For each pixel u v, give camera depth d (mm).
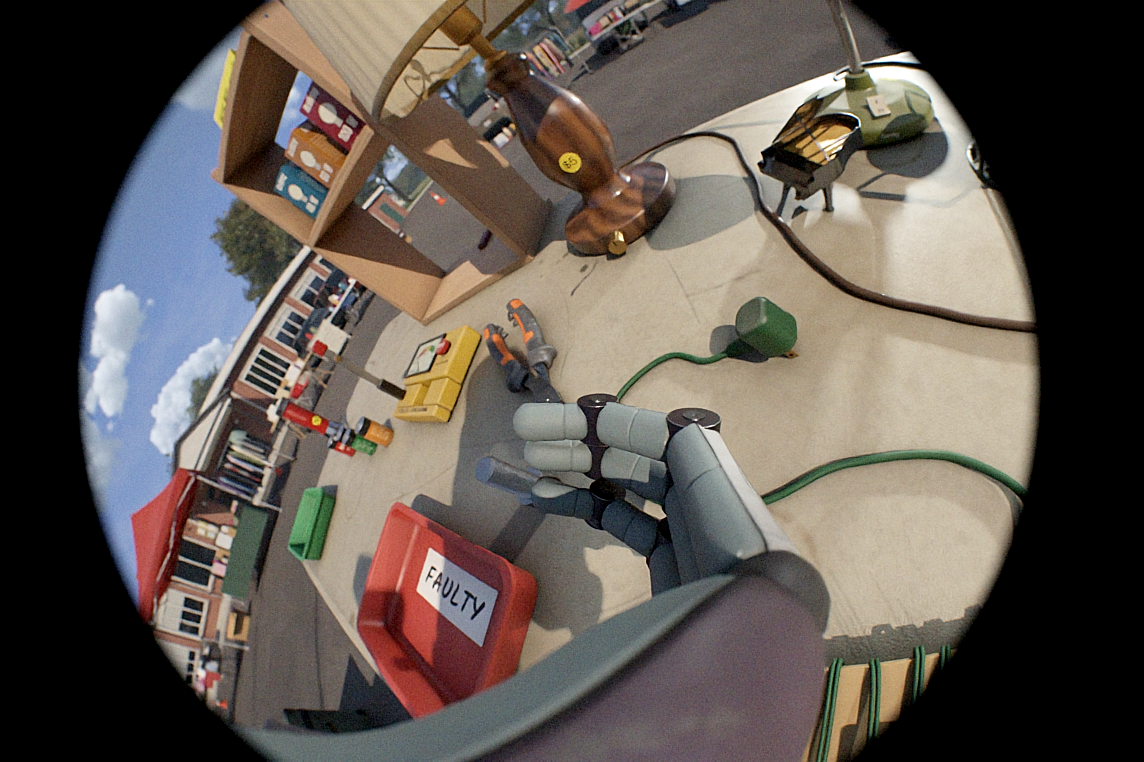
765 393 180
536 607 207
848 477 129
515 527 257
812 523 131
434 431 426
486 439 340
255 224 19523
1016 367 79
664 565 85
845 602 102
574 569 205
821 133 186
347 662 1495
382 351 869
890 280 147
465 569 264
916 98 137
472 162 413
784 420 165
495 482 213
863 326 152
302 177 409
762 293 211
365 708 1196
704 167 325
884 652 78
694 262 269
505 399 352
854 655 87
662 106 2398
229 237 17205
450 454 372
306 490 669
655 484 99
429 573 291
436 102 373
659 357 241
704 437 72
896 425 121
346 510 526
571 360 312
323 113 306
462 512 309
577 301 353
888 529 104
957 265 116
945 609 69
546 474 245
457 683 204
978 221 107
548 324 368
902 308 136
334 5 121
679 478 67
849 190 189
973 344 100
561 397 286
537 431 106
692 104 2060
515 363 334
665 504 92
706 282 250
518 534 251
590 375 286
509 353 356
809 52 1430
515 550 245
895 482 111
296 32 204
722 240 258
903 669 62
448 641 233
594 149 287
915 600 81
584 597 190
